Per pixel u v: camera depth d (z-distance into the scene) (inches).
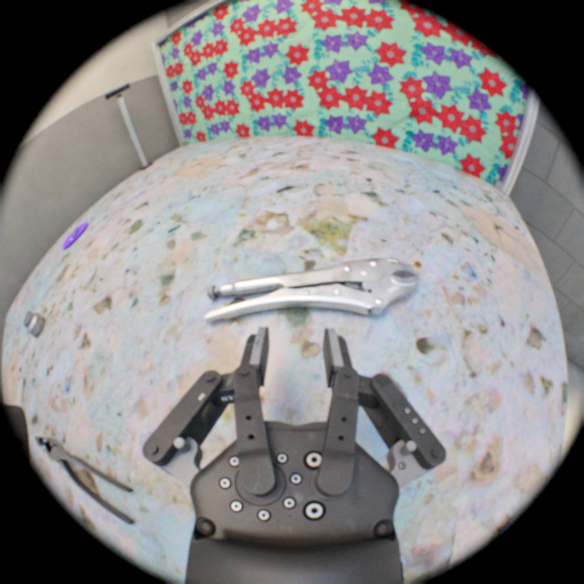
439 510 3.32
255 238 11.31
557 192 11.12
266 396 6.54
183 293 9.46
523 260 9.01
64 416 5.39
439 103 13.08
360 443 5.36
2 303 11.04
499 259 9.19
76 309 9.70
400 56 10.60
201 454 2.88
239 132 28.67
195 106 26.22
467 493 3.36
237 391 3.67
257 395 3.62
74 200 21.47
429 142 17.61
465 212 12.13
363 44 11.05
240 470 2.15
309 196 13.63
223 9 8.59
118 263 11.79
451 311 7.66
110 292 10.16
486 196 14.11
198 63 18.09
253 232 11.66
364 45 11.12
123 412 6.05
